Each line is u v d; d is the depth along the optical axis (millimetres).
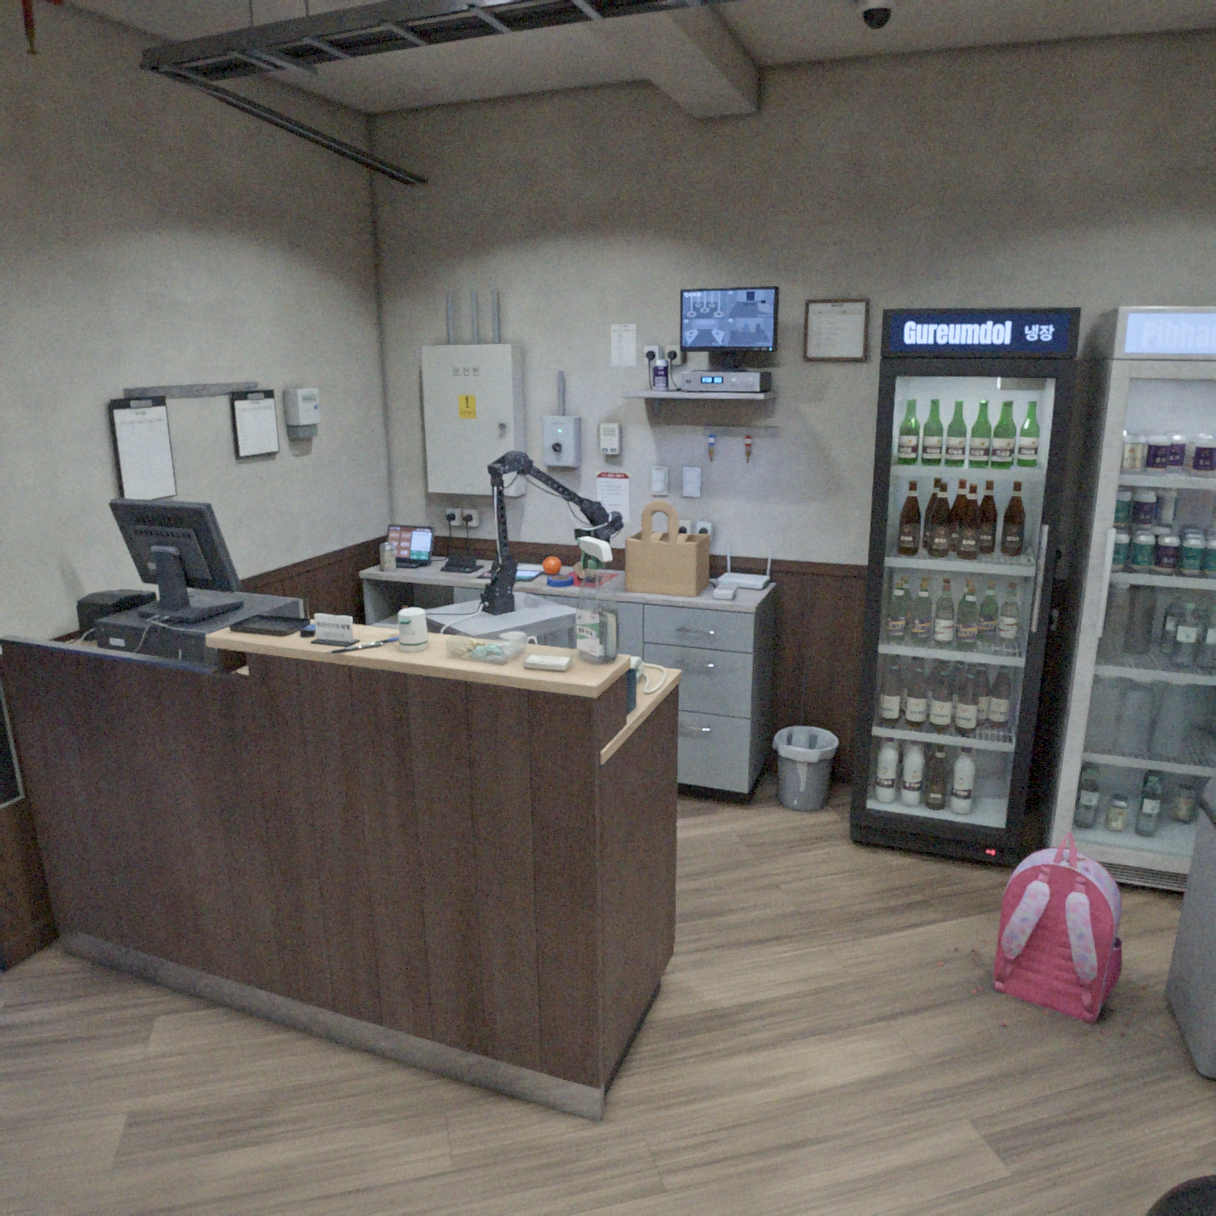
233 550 3464
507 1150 2093
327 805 2226
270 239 3487
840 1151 2079
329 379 3895
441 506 4306
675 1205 1947
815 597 3781
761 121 3402
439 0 2185
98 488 2883
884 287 3395
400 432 4287
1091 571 2859
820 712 3894
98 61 2716
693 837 3498
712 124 3466
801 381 3587
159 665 2318
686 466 3838
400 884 2205
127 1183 1986
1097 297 3153
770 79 3353
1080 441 3285
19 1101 2207
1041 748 3602
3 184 2486
